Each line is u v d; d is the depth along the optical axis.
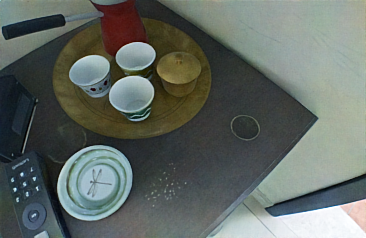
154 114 0.314
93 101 0.324
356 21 0.215
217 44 0.396
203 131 0.305
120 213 0.248
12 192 0.232
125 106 0.311
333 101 0.309
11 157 0.255
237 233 0.731
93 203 0.244
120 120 0.308
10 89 0.259
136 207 0.252
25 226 0.216
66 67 0.355
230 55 0.382
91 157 0.269
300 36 0.290
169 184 0.267
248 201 0.787
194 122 0.312
